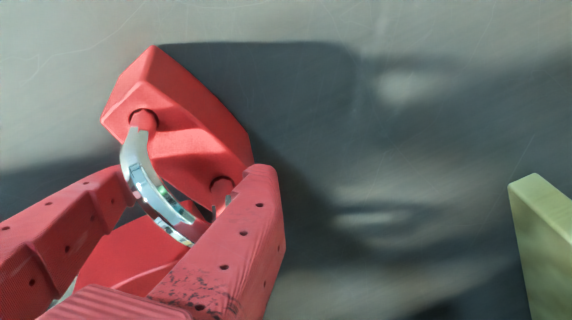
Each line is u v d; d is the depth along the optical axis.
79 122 0.147
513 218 0.202
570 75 0.170
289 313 0.212
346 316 0.220
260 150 0.164
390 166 0.178
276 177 0.109
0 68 0.134
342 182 0.178
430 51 0.155
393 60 0.155
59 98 0.142
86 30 0.133
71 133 0.148
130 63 0.140
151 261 0.143
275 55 0.147
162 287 0.074
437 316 0.233
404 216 0.193
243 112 0.155
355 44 0.149
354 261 0.202
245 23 0.140
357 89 0.158
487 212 0.200
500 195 0.196
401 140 0.172
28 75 0.137
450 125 0.173
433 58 0.157
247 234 0.086
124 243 0.158
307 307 0.212
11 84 0.137
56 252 0.095
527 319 0.247
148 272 0.140
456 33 0.154
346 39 0.148
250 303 0.078
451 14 0.150
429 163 0.180
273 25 0.142
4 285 0.084
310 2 0.140
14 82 0.137
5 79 0.136
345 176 0.177
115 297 0.059
